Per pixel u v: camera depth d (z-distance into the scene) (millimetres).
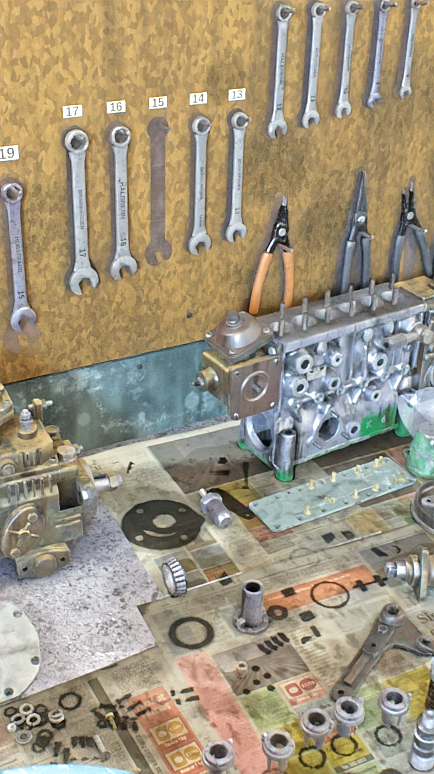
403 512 1306
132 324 1331
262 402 1283
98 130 1178
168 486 1342
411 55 1333
